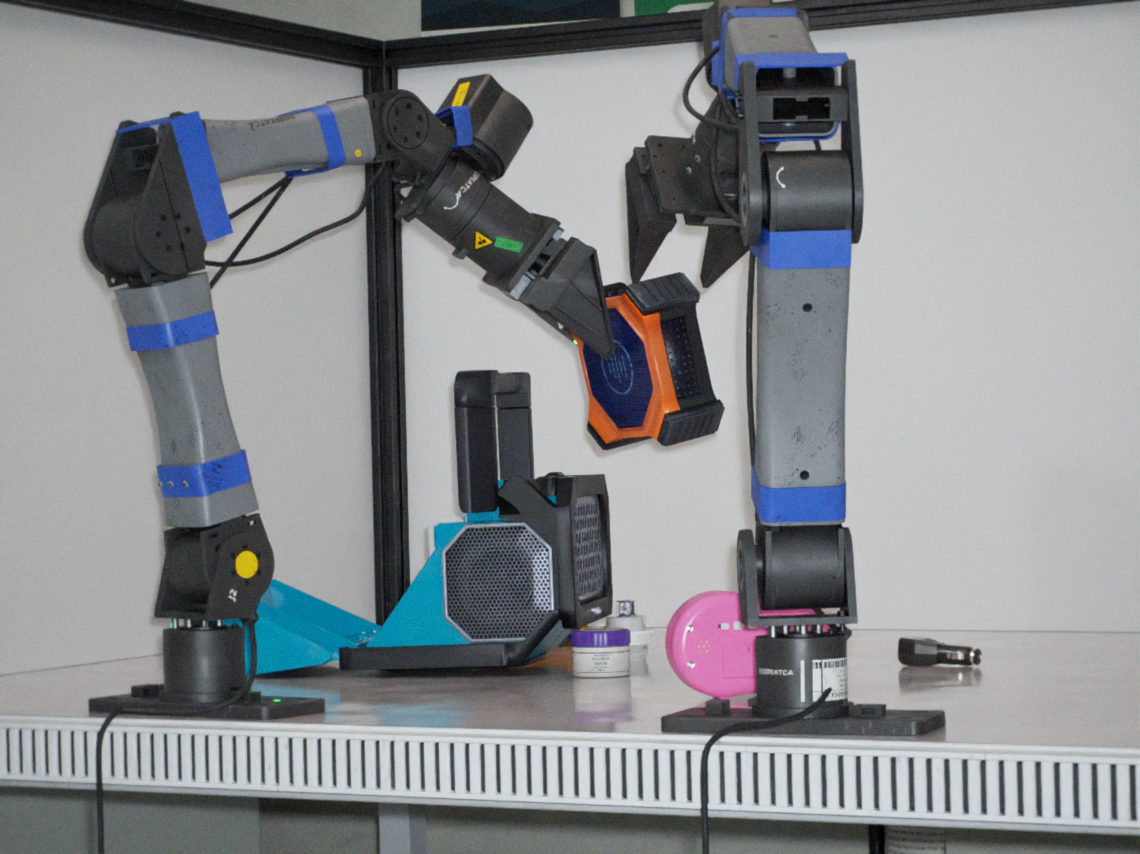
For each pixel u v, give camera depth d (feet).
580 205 10.537
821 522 6.737
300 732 7.092
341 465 10.666
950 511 9.892
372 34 13.246
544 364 10.612
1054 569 9.724
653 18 10.282
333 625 9.141
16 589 9.020
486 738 6.850
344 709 7.553
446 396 10.805
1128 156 9.590
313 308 10.524
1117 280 9.612
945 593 9.903
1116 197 9.611
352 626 9.130
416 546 10.872
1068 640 9.325
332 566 10.598
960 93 9.859
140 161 7.571
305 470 10.456
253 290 10.191
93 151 9.408
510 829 12.978
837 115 6.582
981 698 7.432
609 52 10.475
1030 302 9.752
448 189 8.034
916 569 9.951
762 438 6.718
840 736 6.602
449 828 13.114
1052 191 9.712
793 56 6.684
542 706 7.503
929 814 6.337
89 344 9.368
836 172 6.511
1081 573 9.680
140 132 7.603
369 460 10.835
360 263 10.810
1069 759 6.189
